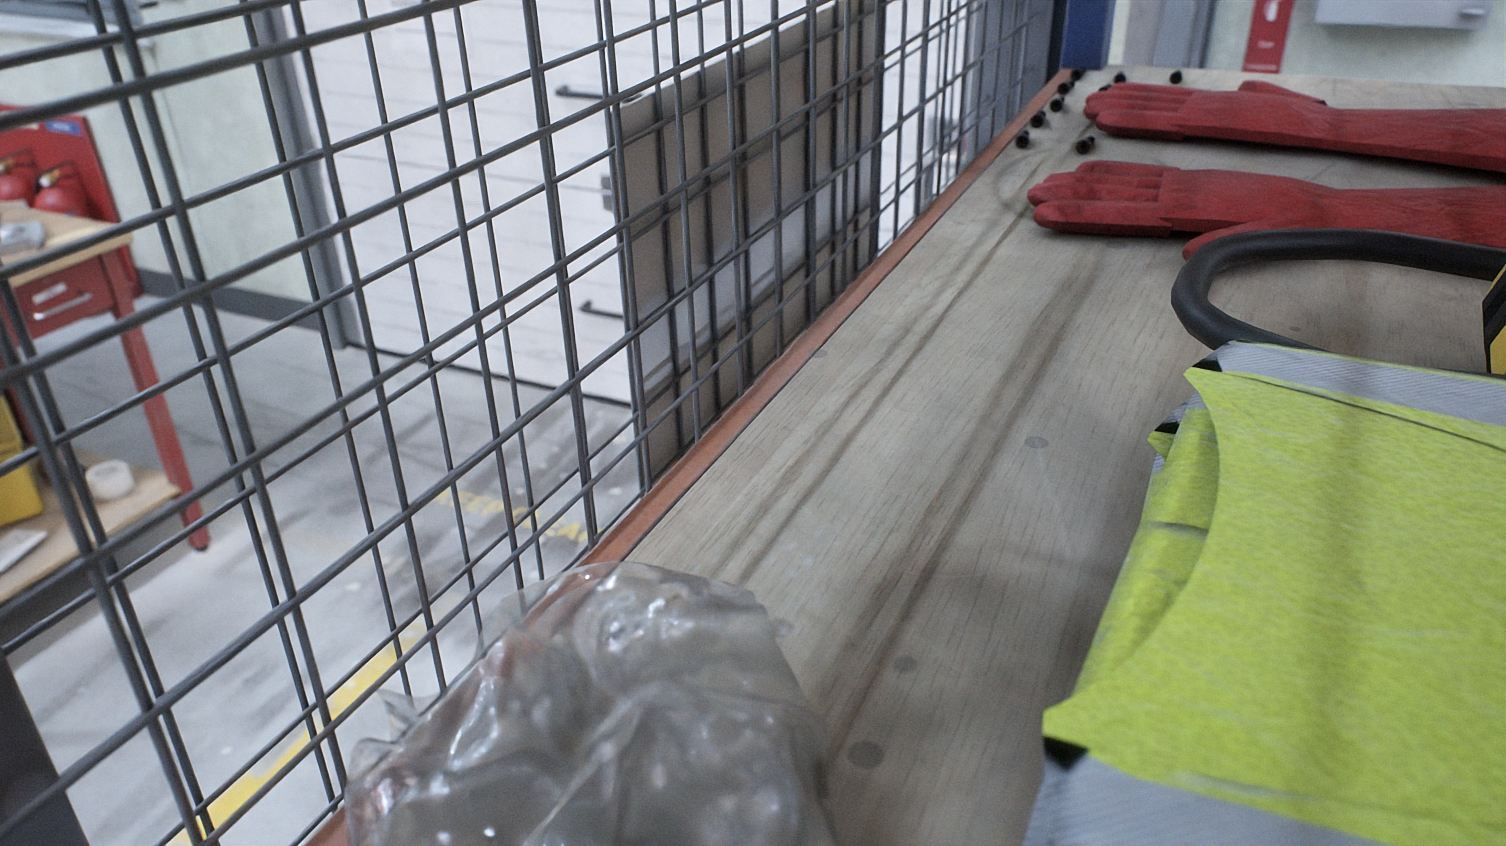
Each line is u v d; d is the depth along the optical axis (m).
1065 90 0.952
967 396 0.512
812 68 0.618
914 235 0.685
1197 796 0.226
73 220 2.729
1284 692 0.253
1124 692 0.253
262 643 2.761
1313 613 0.276
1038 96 0.950
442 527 3.158
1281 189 0.664
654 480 0.669
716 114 0.667
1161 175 0.717
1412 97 0.908
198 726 2.529
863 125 0.894
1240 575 0.289
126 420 3.739
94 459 3.111
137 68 0.265
